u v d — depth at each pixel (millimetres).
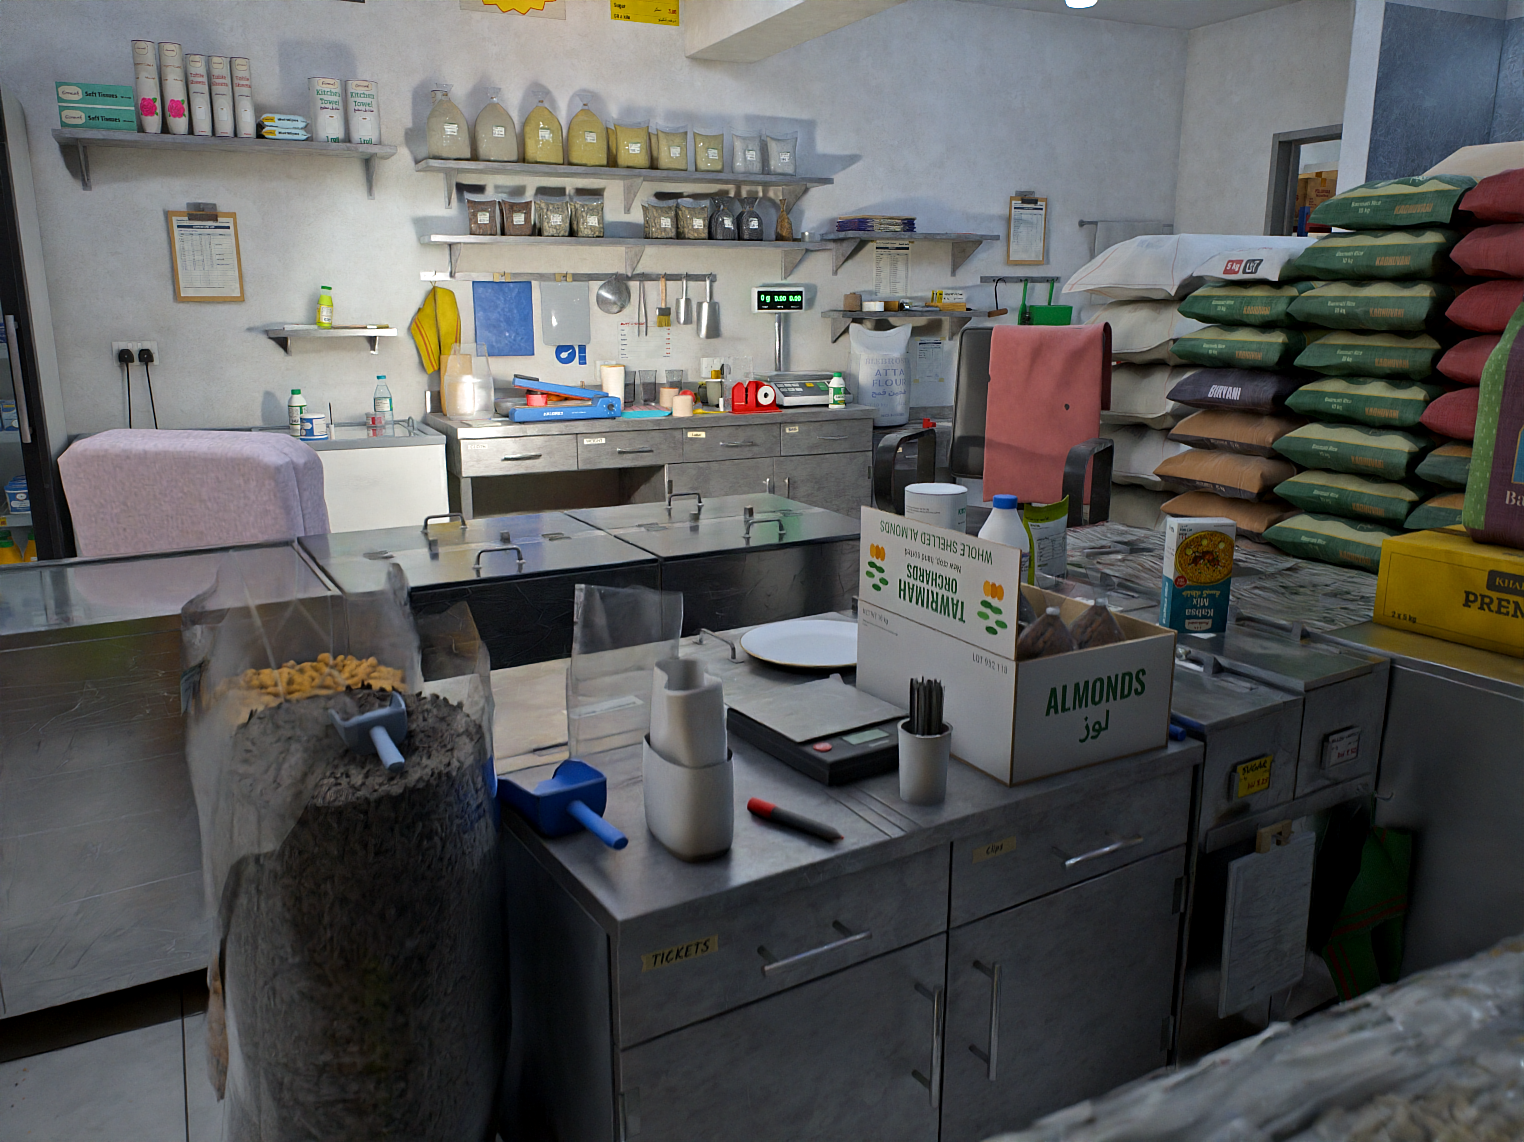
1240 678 1796
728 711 1638
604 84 4814
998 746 1474
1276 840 1702
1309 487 2563
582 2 4710
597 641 2513
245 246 4372
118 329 4251
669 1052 1237
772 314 5350
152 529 2915
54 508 3680
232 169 4302
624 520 2943
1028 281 5912
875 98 5348
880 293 5566
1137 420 3574
